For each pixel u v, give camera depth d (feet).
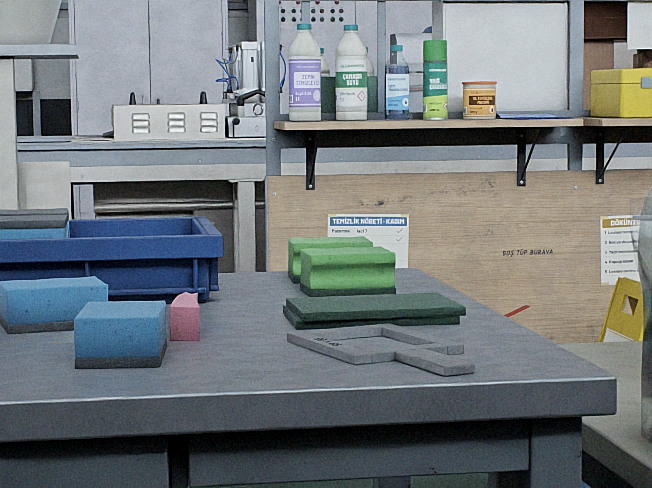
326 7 30.726
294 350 3.914
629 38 13.525
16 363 3.765
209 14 29.463
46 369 3.677
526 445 3.584
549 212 13.513
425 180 13.303
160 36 29.358
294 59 12.487
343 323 4.276
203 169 17.633
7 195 11.006
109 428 3.343
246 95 18.714
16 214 5.077
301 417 3.410
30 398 3.324
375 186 13.238
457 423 3.551
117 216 18.753
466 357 3.784
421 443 3.543
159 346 3.683
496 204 13.428
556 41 13.429
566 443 3.586
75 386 3.456
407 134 13.235
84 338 3.666
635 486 4.069
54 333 4.239
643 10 13.518
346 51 12.621
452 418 3.466
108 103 29.334
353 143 13.167
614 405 3.525
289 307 4.482
